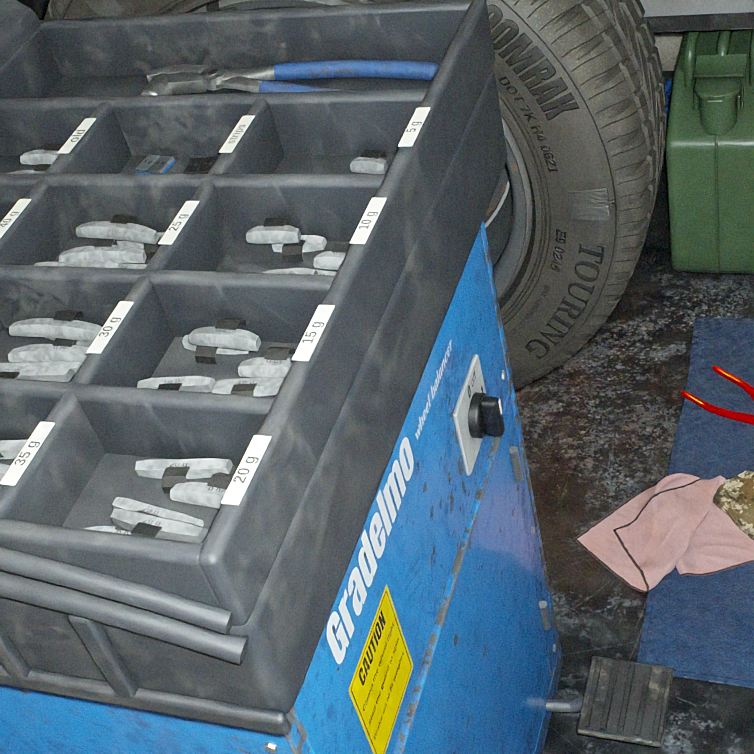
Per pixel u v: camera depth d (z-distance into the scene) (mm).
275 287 694
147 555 560
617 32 1042
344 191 758
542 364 1251
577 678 1449
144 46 997
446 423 943
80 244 849
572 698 1431
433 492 923
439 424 927
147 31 985
